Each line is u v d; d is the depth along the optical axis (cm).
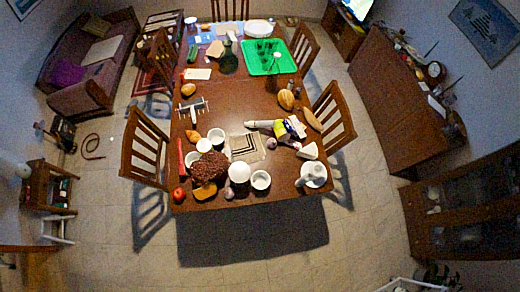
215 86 113.6
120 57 187.6
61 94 123.4
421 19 126.8
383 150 192.7
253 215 157.7
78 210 136.9
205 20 258.7
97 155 162.6
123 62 193.9
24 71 84.6
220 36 134.8
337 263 144.8
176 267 133.3
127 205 148.3
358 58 206.4
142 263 129.9
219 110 106.9
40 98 114.5
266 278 137.0
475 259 67.0
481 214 71.1
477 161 78.6
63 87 129.4
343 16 215.2
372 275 139.9
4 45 49.4
